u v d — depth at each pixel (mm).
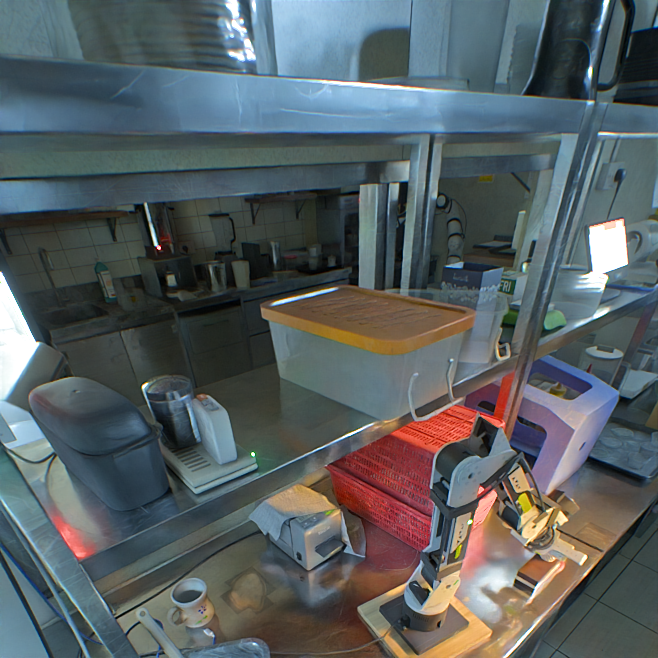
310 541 1004
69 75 306
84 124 324
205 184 769
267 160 798
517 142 1107
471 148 1106
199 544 1154
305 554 1025
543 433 1437
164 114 351
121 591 1039
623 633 1838
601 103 719
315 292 877
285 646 906
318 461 693
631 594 1997
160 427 557
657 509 2001
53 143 405
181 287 3093
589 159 775
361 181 969
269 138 471
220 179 781
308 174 883
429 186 990
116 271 2983
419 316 735
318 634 926
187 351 3033
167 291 3057
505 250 1913
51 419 527
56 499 596
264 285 3139
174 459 621
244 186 814
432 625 871
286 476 660
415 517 997
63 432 512
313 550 1031
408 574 1051
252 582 1047
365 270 1142
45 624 965
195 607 892
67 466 637
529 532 805
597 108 723
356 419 750
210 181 772
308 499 1061
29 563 899
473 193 3704
